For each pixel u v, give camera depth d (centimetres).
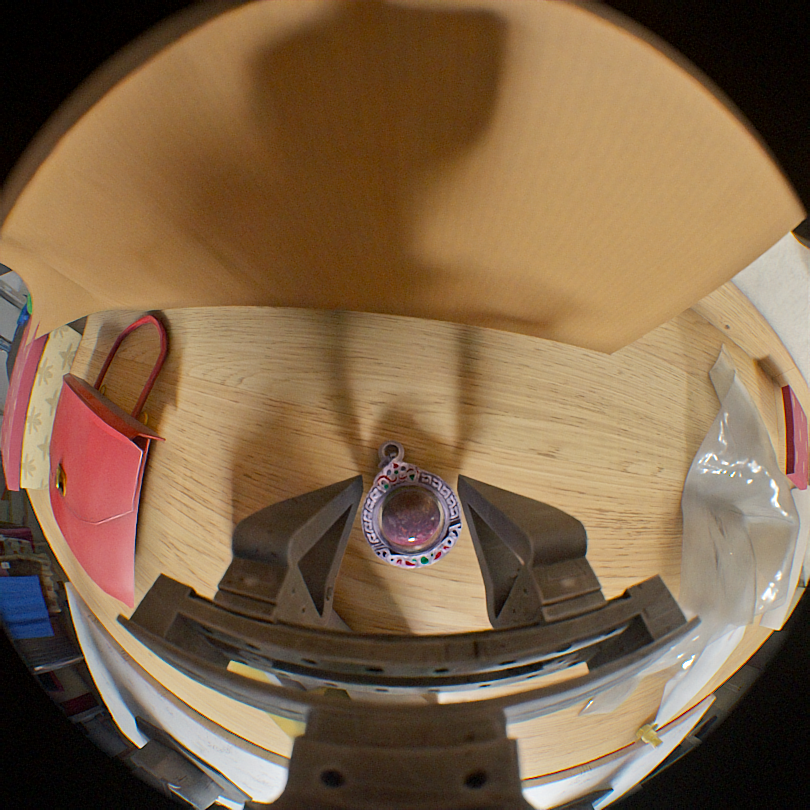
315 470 15.2
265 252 9.0
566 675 10.4
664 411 14.4
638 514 13.0
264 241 8.3
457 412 15.5
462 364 16.1
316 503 9.3
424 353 16.5
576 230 5.6
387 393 16.0
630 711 7.1
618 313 8.8
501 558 9.5
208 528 14.6
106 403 14.3
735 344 15.1
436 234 7.4
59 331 16.5
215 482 15.3
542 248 6.9
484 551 9.8
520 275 8.5
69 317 14.9
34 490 16.1
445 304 11.7
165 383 17.4
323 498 9.9
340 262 9.5
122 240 6.6
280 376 16.7
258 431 15.9
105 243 6.3
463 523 14.0
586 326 10.6
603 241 5.6
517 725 9.3
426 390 15.9
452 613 12.7
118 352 19.1
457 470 14.7
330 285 11.3
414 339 16.7
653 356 15.5
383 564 13.7
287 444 15.6
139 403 15.7
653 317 8.1
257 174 5.1
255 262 9.7
